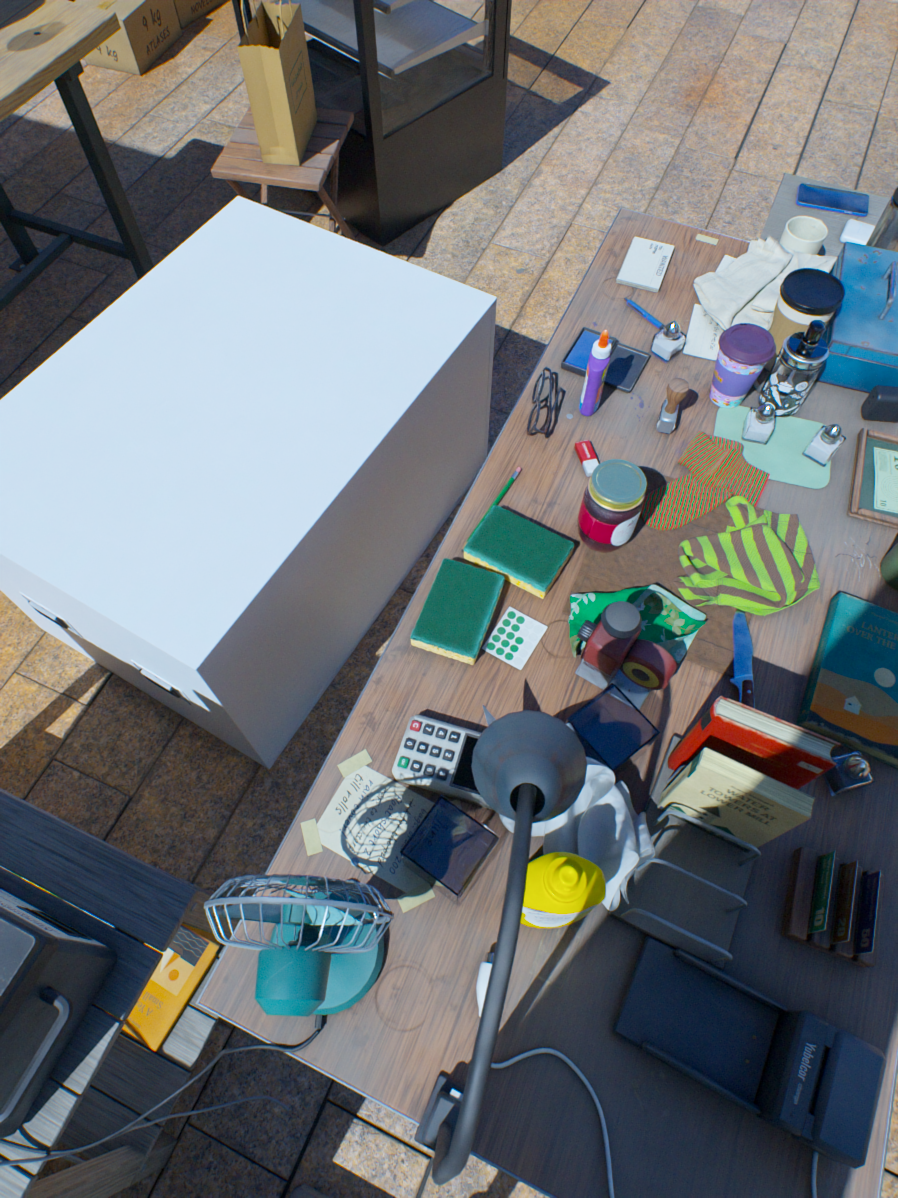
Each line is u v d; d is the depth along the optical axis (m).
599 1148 0.755
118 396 1.486
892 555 1.050
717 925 0.843
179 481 1.385
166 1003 1.305
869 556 1.091
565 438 1.199
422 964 0.835
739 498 1.126
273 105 1.904
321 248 1.702
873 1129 0.762
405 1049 0.796
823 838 0.900
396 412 1.465
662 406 1.192
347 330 1.575
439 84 2.590
